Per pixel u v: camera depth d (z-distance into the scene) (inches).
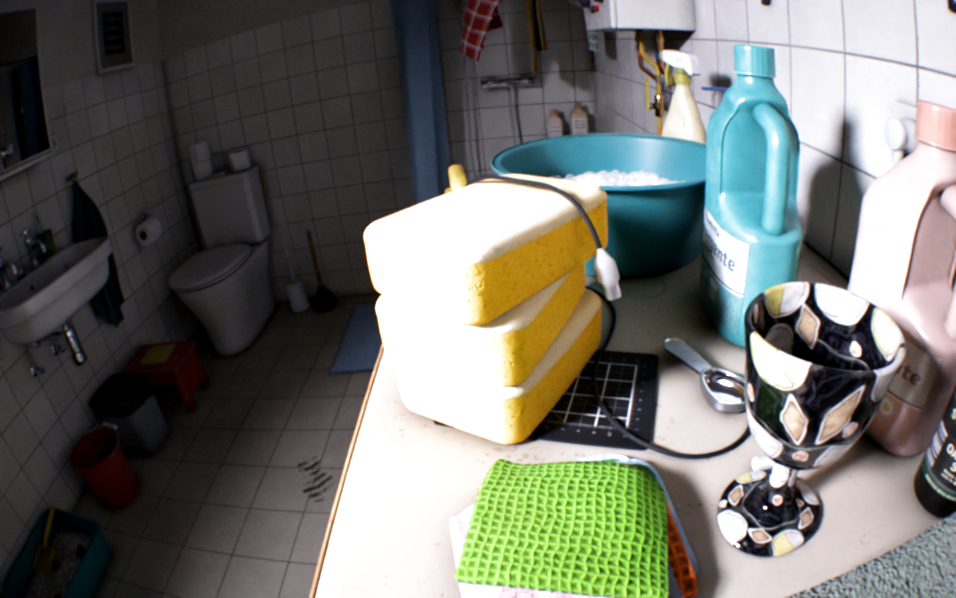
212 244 96.04
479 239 13.63
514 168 30.09
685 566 10.48
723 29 33.41
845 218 22.78
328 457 65.77
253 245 96.72
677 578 10.23
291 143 94.06
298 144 94.22
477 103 91.50
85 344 63.76
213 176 91.63
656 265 24.88
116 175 72.82
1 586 32.41
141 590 43.31
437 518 13.53
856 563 9.67
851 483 12.10
